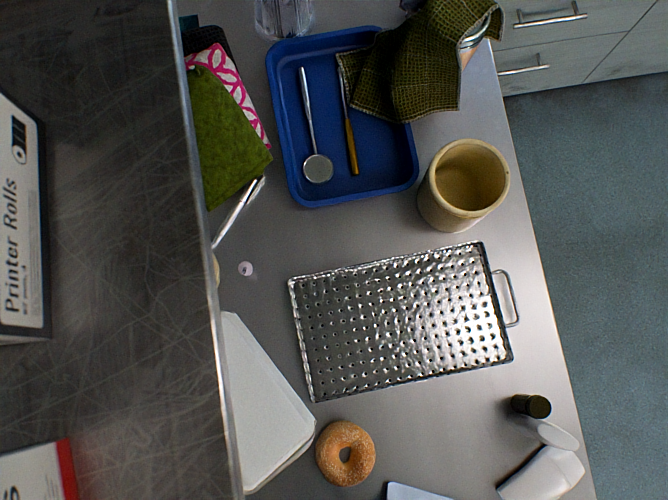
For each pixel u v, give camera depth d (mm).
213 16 951
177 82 331
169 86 331
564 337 1755
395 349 854
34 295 290
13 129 288
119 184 321
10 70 332
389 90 866
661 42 1587
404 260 878
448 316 863
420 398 846
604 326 1761
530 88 1753
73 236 315
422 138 916
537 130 1868
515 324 850
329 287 870
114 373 303
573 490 825
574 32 1453
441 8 753
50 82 331
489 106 925
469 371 853
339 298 867
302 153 907
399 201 898
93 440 297
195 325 307
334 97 923
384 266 876
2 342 288
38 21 337
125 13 338
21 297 277
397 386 849
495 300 862
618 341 1754
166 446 297
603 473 1688
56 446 281
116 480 294
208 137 851
